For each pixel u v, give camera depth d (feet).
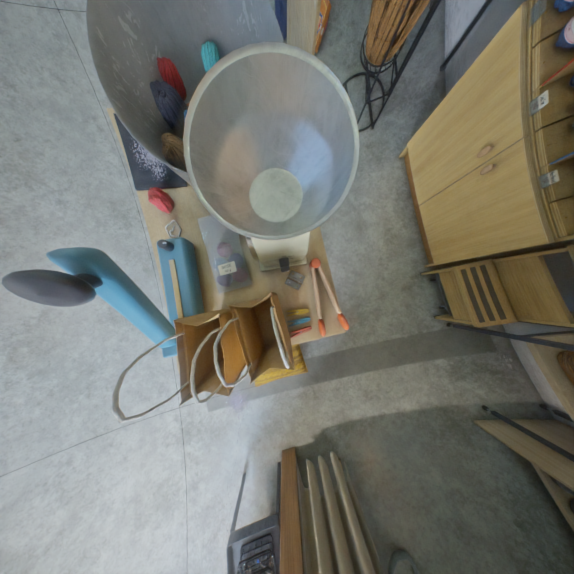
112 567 3.575
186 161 0.501
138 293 0.816
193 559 3.562
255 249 0.913
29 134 3.926
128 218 3.857
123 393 3.689
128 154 1.369
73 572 3.582
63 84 3.966
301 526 2.781
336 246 3.804
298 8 0.953
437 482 3.586
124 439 3.651
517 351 3.664
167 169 1.364
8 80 3.962
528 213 2.363
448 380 3.661
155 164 1.364
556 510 3.580
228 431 3.637
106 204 3.871
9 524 3.623
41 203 3.871
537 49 2.339
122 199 3.876
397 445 3.610
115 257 3.820
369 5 4.003
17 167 3.900
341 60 3.975
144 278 3.796
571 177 2.268
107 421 3.669
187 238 1.357
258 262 1.345
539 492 3.588
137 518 3.595
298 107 0.580
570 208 2.254
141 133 0.964
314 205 0.628
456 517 3.567
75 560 3.588
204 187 0.529
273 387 3.670
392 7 2.732
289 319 1.323
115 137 3.931
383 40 2.964
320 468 2.945
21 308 3.780
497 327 3.706
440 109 3.038
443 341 3.696
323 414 3.639
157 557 3.570
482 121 2.619
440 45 3.960
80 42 3.995
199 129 0.528
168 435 3.645
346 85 3.921
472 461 3.601
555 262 3.025
